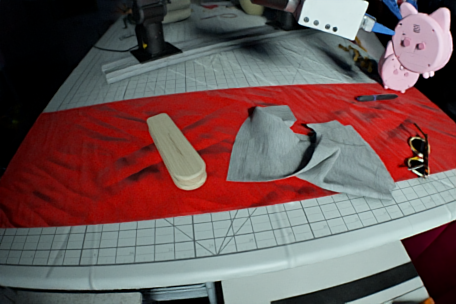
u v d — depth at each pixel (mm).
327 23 326
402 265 557
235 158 421
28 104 2513
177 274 283
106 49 853
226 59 738
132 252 302
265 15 1190
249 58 743
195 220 339
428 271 892
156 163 418
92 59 801
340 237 314
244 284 555
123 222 334
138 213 345
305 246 307
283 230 326
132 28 1075
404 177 386
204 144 451
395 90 616
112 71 633
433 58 344
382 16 3037
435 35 323
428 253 894
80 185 381
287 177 378
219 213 347
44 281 263
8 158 758
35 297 369
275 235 321
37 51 3227
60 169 408
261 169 402
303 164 402
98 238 314
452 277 740
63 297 378
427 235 893
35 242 301
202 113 523
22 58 3225
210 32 956
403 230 315
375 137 464
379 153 430
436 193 357
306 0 307
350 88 611
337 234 317
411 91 618
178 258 298
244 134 465
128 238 316
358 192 355
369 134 471
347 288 531
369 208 345
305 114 519
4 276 257
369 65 725
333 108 538
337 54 794
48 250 294
